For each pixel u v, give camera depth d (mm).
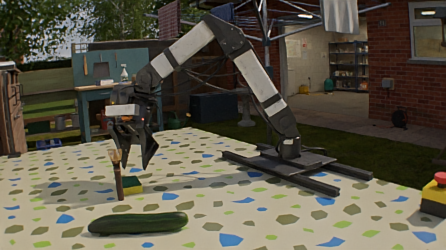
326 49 11446
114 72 4776
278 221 624
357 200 682
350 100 8535
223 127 5509
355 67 10535
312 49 11053
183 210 698
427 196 563
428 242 463
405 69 4932
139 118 861
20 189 814
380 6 2911
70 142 4852
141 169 999
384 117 5454
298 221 616
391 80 5154
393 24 4970
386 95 5355
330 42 11303
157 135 1500
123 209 706
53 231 586
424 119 4736
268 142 3429
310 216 632
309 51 10984
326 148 3817
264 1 3175
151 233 596
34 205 710
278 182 839
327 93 10179
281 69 7877
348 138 4301
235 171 948
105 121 4639
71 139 5060
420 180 2525
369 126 5020
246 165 990
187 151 1196
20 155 1175
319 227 583
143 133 815
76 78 4479
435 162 2913
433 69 4457
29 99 4358
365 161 3255
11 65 1135
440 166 2827
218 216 663
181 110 6034
